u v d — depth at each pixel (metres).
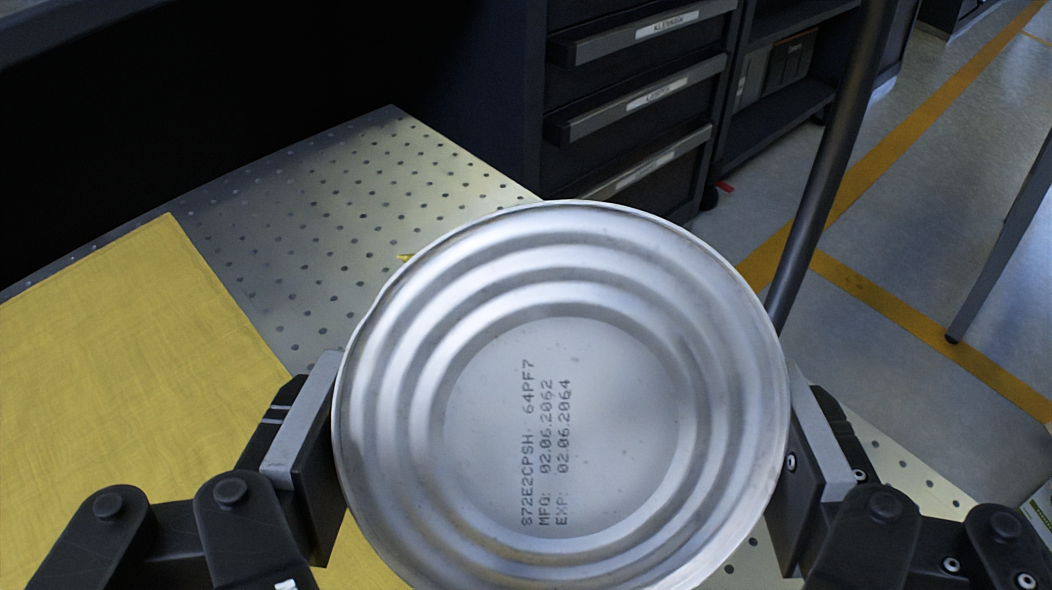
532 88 1.060
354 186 0.632
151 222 0.586
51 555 0.072
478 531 0.109
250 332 0.491
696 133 1.495
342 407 0.106
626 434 0.107
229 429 0.427
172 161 1.310
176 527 0.086
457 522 0.109
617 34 1.090
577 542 0.109
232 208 0.604
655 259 0.103
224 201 0.612
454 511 0.108
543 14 0.982
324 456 0.104
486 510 0.109
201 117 1.308
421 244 0.572
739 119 2.002
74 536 0.076
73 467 0.392
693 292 0.104
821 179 0.338
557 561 0.110
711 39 1.395
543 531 0.109
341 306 0.516
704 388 0.106
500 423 0.107
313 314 0.509
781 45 2.012
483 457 0.108
